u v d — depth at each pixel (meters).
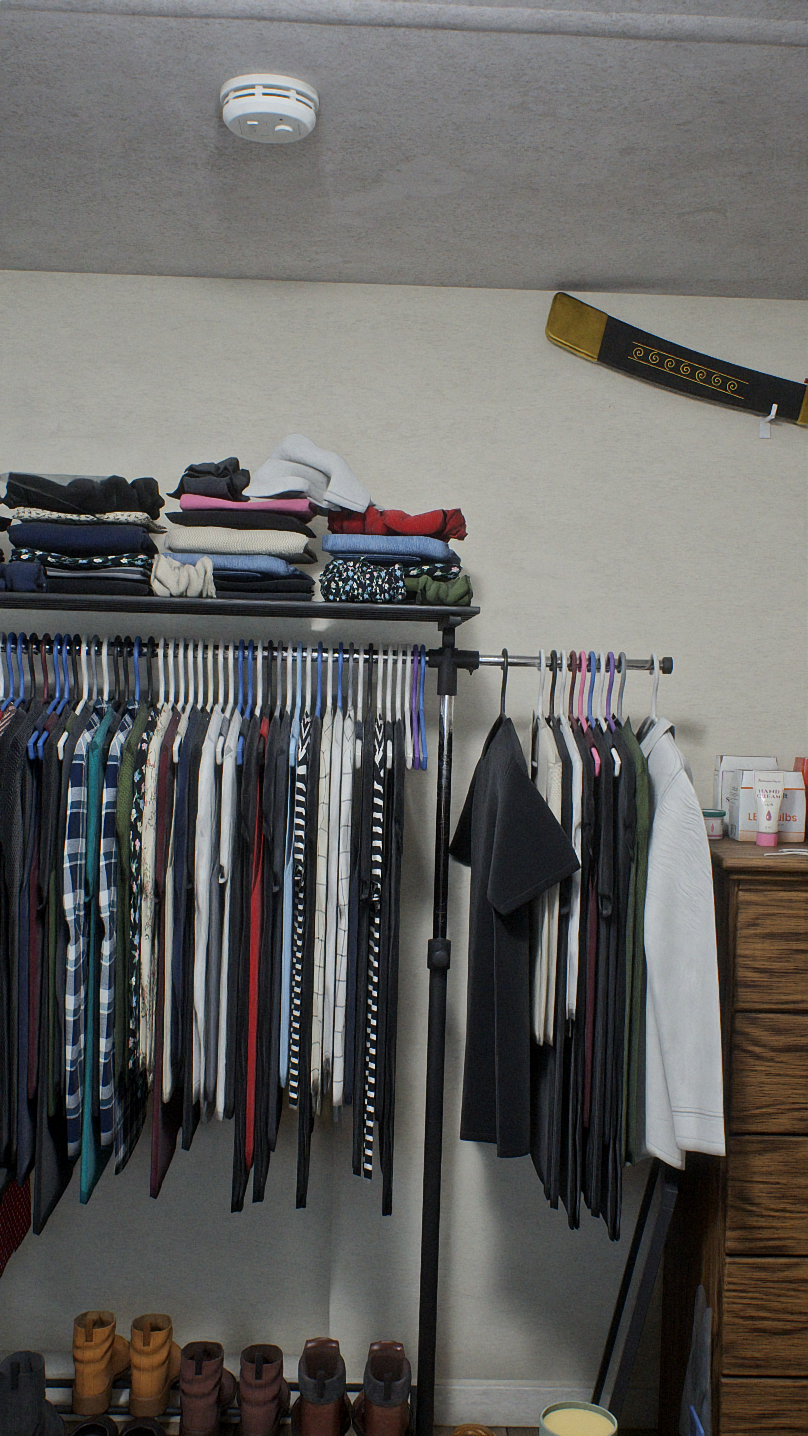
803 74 1.781
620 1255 2.836
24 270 2.754
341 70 1.809
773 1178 2.394
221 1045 2.321
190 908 2.456
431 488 2.789
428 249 2.544
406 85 1.849
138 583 2.452
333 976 2.288
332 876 2.286
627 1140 2.343
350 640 2.792
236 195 2.290
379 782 2.312
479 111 1.925
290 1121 2.901
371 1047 2.322
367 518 2.500
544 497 2.796
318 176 2.192
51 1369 2.819
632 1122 2.324
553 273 2.669
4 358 2.759
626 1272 2.741
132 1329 2.610
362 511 2.464
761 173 2.124
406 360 2.782
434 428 2.786
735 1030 2.387
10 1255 2.627
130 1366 2.781
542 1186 2.828
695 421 2.801
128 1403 2.803
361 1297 2.823
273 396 2.776
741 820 2.621
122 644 2.501
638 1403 2.832
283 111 1.843
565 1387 2.832
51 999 2.306
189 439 2.773
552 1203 2.338
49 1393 2.798
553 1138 2.338
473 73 1.806
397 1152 2.818
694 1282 2.558
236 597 2.446
